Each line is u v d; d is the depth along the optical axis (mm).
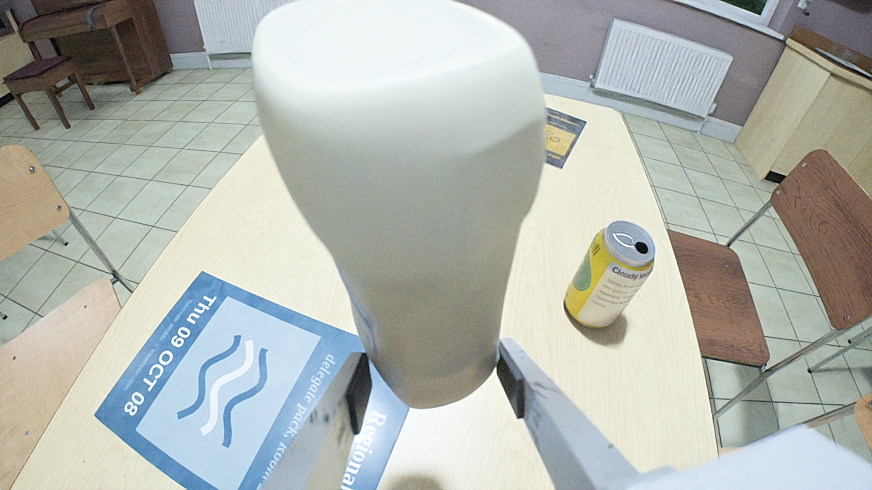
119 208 1523
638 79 2173
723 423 967
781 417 959
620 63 2129
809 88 1541
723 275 826
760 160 2010
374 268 52
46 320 625
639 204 536
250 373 328
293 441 71
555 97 773
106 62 2486
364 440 296
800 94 1617
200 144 1903
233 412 300
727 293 786
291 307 386
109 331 340
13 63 2547
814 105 1534
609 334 380
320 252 440
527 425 94
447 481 278
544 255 454
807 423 463
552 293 415
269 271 417
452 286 63
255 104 2228
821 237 590
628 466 52
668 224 1620
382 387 331
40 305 1109
